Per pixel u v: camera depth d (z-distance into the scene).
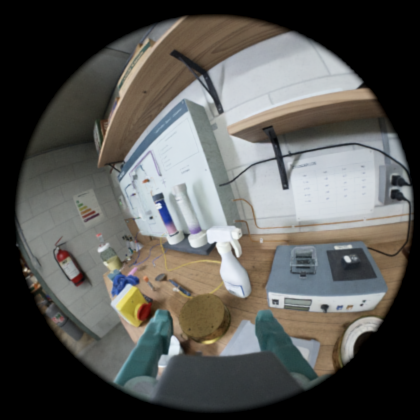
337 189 0.266
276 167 0.348
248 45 0.180
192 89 0.350
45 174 0.589
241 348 0.169
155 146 0.426
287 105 0.136
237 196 0.463
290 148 0.301
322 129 0.228
